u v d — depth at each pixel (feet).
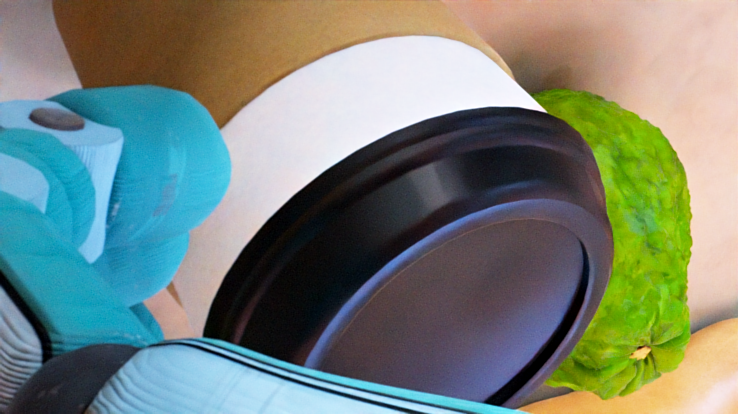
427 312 0.880
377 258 0.821
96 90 0.612
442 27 0.916
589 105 1.333
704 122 1.564
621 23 1.404
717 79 1.530
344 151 0.838
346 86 0.864
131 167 0.596
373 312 0.852
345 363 0.865
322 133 0.848
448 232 0.835
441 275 0.867
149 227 0.615
